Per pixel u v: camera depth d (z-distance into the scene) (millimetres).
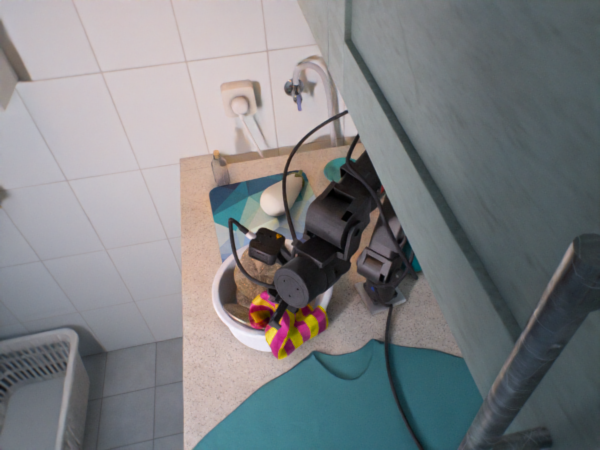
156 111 1230
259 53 1174
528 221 223
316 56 1210
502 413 174
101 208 1421
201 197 1228
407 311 967
